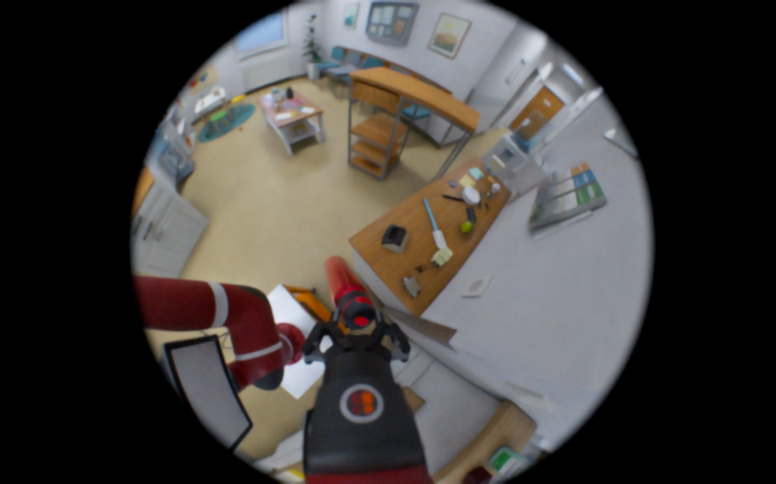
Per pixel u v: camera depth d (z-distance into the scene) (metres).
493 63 0.902
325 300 1.179
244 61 1.121
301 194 1.418
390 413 0.059
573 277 0.165
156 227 0.477
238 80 1.376
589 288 0.126
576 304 0.132
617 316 0.065
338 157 1.675
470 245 0.704
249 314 0.273
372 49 1.496
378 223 0.625
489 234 0.709
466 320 0.328
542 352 0.130
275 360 0.278
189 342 0.131
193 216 0.855
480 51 0.841
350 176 1.621
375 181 1.675
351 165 1.676
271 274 1.125
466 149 2.426
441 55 1.121
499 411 0.229
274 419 0.699
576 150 0.430
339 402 0.061
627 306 0.057
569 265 0.188
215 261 0.994
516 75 1.271
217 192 1.171
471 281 0.457
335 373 0.107
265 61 1.405
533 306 0.203
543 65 1.214
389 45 1.324
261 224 1.225
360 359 0.122
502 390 0.241
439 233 0.667
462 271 0.609
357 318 0.226
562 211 0.258
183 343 0.116
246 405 0.665
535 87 2.277
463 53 0.964
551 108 2.425
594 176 0.216
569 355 0.095
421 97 0.801
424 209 0.704
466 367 0.344
